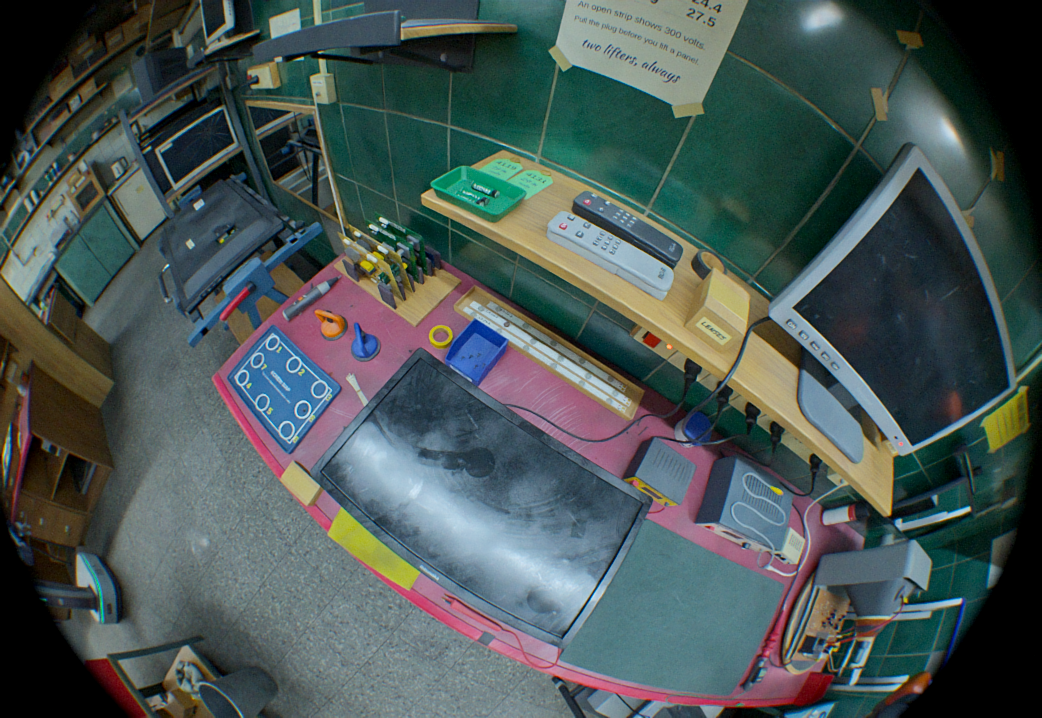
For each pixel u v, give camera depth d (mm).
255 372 593
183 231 677
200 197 784
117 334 1166
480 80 393
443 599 429
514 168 448
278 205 1398
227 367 586
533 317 785
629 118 334
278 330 658
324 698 547
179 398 1145
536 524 473
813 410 279
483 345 722
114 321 1204
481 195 377
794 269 326
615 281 347
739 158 283
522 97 388
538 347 735
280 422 550
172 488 878
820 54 115
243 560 845
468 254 765
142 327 1274
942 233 75
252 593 768
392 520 443
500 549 443
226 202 768
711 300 294
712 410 642
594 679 356
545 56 317
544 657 386
